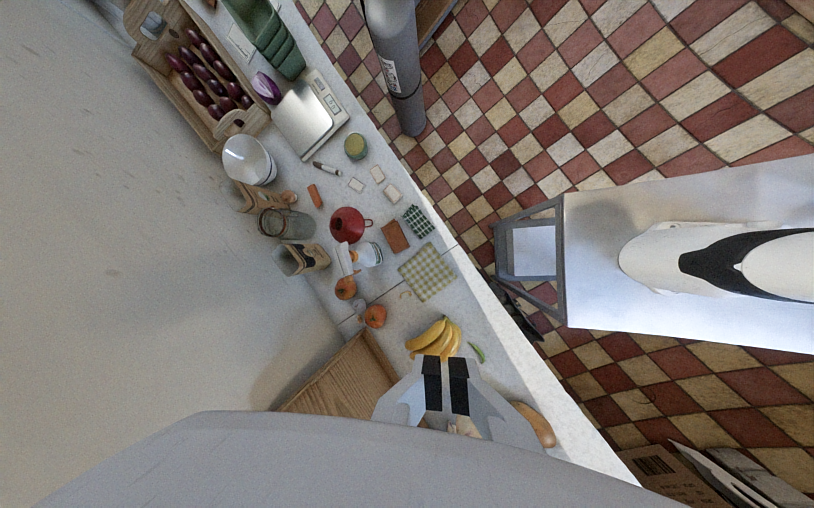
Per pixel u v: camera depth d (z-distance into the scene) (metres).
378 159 0.576
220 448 0.053
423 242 0.564
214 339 0.375
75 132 0.440
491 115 1.196
